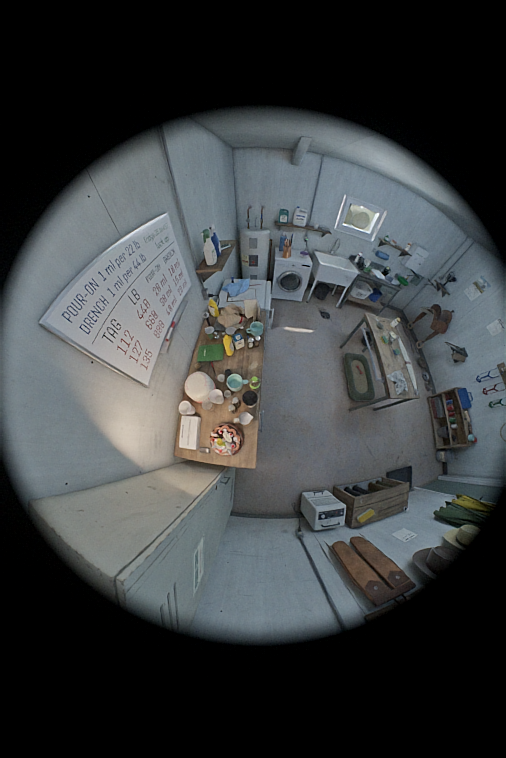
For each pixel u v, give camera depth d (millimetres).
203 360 1113
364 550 529
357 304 2774
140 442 556
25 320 103
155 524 235
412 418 1800
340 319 2536
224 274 1679
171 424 862
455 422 1360
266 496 1461
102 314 321
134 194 241
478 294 854
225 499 933
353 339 2363
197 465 952
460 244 844
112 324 371
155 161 212
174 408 907
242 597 325
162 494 407
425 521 601
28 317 108
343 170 785
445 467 1331
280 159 806
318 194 1178
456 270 1121
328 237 1788
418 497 1035
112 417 406
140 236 361
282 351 2211
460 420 1270
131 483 400
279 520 1230
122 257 326
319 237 1825
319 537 871
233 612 231
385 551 495
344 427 1790
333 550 671
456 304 1311
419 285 1993
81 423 272
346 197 1123
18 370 100
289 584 415
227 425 898
